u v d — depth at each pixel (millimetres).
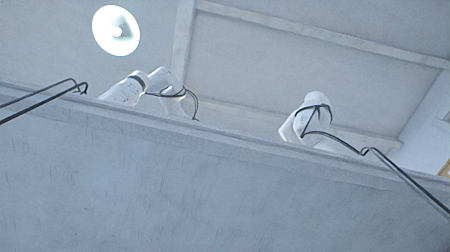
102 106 529
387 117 2083
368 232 710
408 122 2094
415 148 1980
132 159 594
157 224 698
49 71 1910
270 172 610
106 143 573
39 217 687
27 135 564
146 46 1820
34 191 642
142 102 2028
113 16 1618
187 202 658
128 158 592
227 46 1819
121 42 1715
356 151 644
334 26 1750
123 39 1728
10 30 1774
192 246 742
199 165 601
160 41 1804
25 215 683
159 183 628
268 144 572
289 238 723
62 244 739
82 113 496
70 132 560
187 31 1631
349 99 2008
